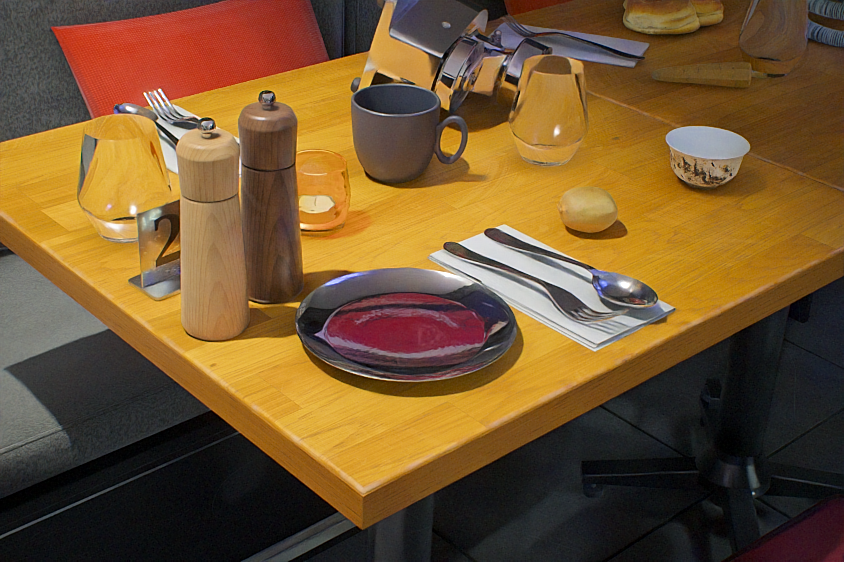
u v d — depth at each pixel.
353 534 1.987
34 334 1.599
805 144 1.453
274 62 1.791
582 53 1.688
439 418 0.962
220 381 0.996
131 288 1.115
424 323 1.079
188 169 0.978
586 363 1.036
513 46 1.700
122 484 1.565
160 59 1.700
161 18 1.736
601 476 2.062
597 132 1.462
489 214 1.267
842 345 2.536
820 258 1.212
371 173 1.316
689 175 1.316
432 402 0.980
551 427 1.010
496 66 1.466
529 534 2.006
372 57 1.439
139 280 1.120
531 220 1.259
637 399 2.344
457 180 1.335
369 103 1.337
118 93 1.673
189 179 0.983
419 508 1.475
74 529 1.566
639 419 2.289
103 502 1.580
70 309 1.655
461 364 1.020
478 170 1.359
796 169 1.391
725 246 1.225
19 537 1.514
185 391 1.544
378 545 1.505
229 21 1.777
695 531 2.027
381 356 1.030
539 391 0.998
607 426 2.267
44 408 1.464
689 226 1.260
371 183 1.321
